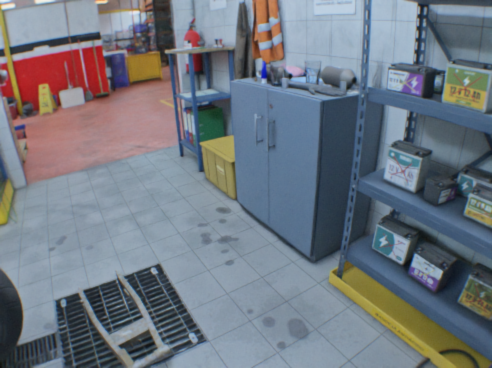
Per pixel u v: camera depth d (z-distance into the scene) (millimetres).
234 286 1499
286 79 1434
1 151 2370
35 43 5508
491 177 974
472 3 845
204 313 1349
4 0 6244
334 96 1280
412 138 1332
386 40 1318
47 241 1847
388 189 1142
